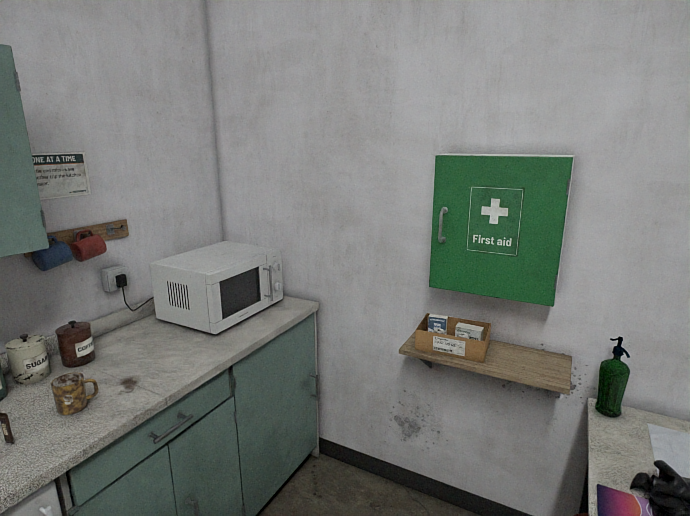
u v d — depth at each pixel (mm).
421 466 2078
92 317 1746
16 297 1494
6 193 1175
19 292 1501
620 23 1335
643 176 1397
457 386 1888
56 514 1099
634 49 1333
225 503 1692
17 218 1205
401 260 1875
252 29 1961
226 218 2306
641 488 1166
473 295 1759
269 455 1925
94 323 1735
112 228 1744
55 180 1558
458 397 1898
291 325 1919
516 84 1509
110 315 1793
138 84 1800
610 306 1530
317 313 2163
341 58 1792
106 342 1703
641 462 1284
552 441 1743
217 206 2280
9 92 1153
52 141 1536
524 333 1696
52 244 1527
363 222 1921
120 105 1742
